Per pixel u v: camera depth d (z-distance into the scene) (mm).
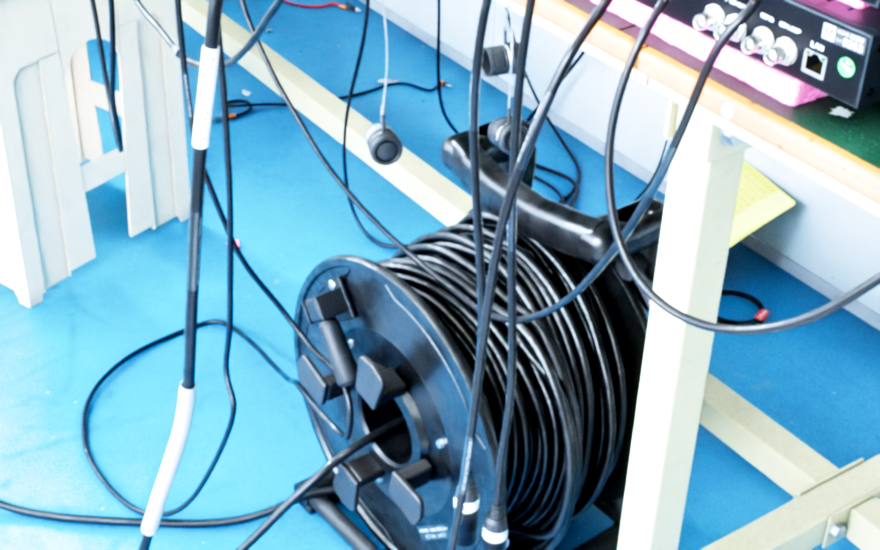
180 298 1846
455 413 1235
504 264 1292
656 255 1282
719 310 1852
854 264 1827
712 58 734
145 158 1898
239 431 1622
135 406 1656
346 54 2500
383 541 1432
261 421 1638
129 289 1861
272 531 1486
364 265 1276
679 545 1482
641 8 886
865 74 757
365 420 1376
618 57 885
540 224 1267
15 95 1680
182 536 1477
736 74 831
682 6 857
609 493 1430
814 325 1828
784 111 798
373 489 1419
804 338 1803
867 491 1385
